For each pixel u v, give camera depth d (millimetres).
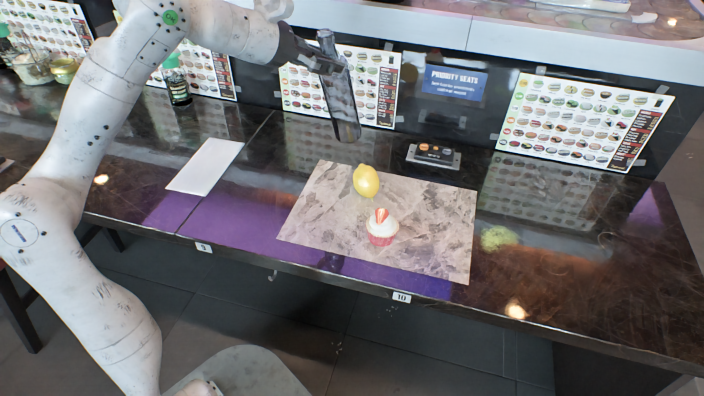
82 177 567
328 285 1629
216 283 1615
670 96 900
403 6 935
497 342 1483
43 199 504
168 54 520
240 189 954
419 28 934
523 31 881
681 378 792
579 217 932
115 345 582
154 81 1257
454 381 1376
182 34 508
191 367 1374
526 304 761
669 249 874
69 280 534
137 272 1637
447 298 764
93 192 928
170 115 1162
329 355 1423
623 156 1021
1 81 1259
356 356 1425
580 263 836
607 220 929
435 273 802
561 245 869
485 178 1018
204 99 1231
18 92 1218
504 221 914
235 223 877
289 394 1036
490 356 1444
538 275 810
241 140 1091
